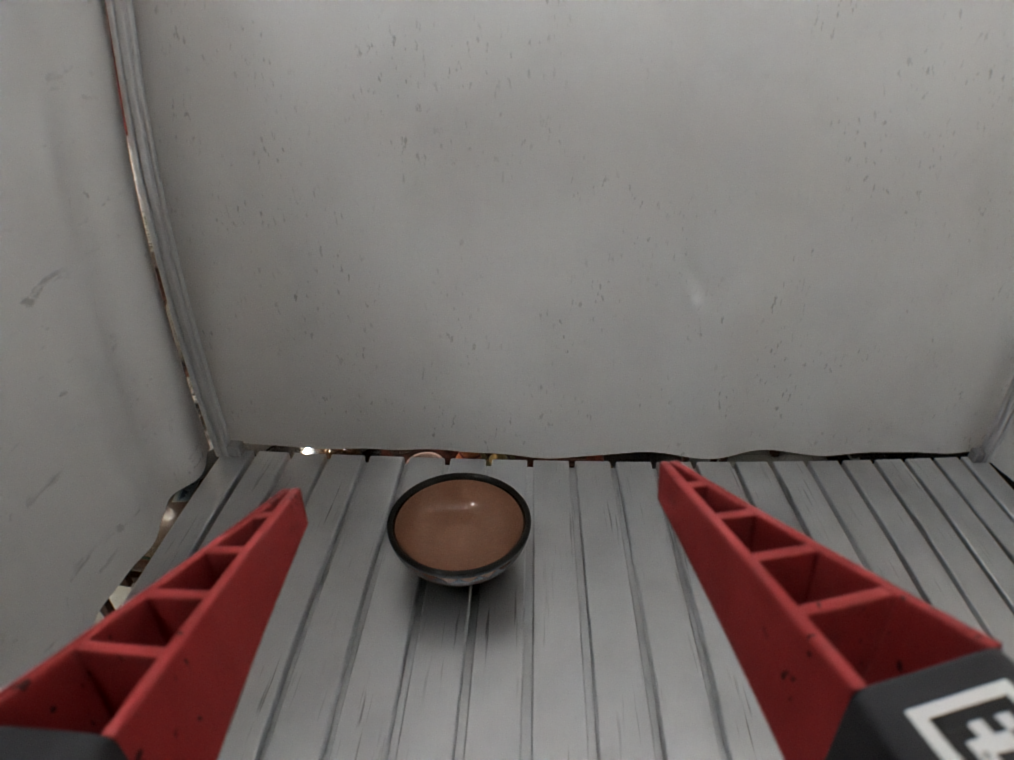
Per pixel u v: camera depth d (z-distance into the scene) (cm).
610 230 58.3
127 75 47.6
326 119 53.2
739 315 62.4
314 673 46.4
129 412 57.4
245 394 71.9
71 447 47.1
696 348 65.9
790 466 71.3
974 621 47.2
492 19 48.5
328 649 48.7
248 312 65.5
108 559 51.8
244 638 7.7
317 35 48.8
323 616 51.9
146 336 58.6
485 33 49.2
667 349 66.6
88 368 49.0
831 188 55.5
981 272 58.3
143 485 58.6
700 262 60.6
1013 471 65.6
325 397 71.0
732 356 65.2
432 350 67.7
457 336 66.3
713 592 8.5
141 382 59.4
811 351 66.1
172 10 47.6
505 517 59.1
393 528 54.6
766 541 8.4
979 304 60.4
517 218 58.4
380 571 57.2
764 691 6.6
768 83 49.5
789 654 6.0
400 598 54.2
